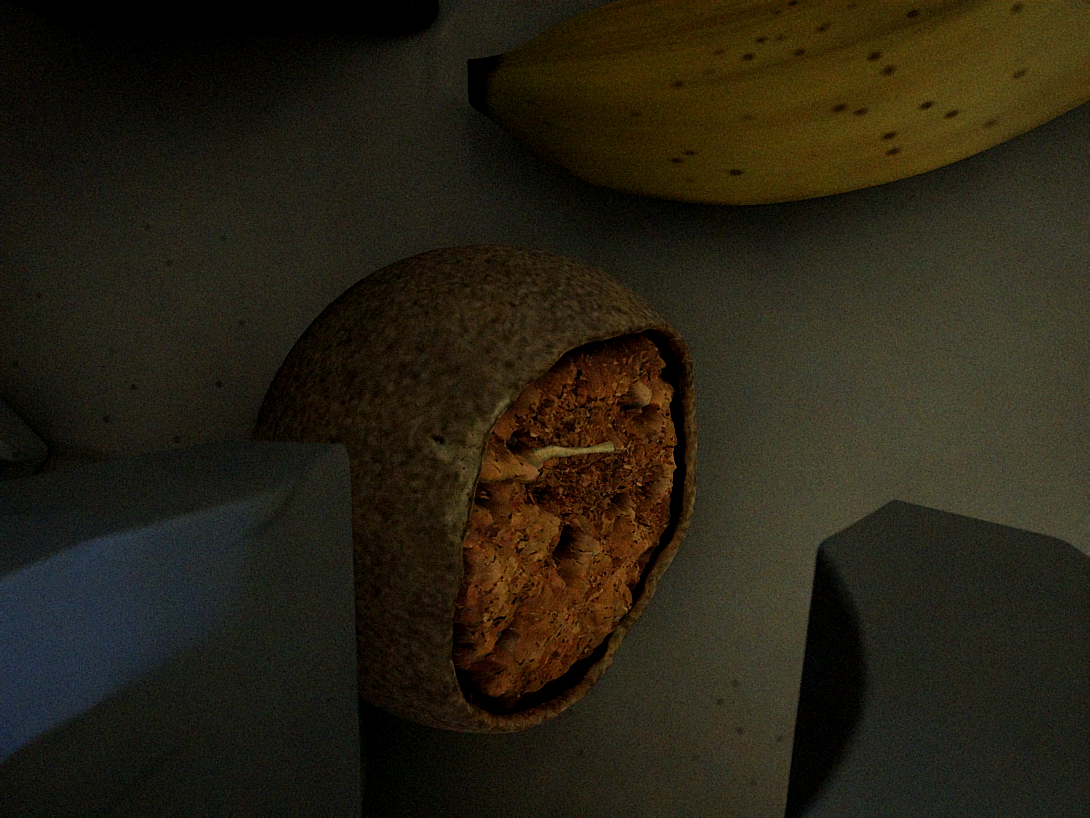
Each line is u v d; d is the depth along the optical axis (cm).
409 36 21.3
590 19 18.1
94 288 23.0
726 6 17.2
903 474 20.3
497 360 14.7
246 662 8.2
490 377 14.5
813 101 16.6
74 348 23.3
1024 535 9.0
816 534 20.7
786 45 16.5
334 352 15.4
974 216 19.7
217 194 22.3
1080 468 19.7
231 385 22.7
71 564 6.5
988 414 19.9
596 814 22.1
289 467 9.2
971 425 20.0
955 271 19.8
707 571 21.2
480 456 14.3
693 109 17.0
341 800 11.1
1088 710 5.3
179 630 7.5
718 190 17.9
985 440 20.0
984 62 16.2
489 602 15.3
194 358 22.8
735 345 20.7
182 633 7.5
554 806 22.3
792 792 8.0
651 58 17.3
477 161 21.2
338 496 10.4
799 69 16.4
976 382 19.9
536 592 16.4
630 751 21.9
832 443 20.5
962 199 19.7
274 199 22.1
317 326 16.3
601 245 21.0
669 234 20.7
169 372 22.9
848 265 20.1
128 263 22.8
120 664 7.0
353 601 11.4
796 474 20.7
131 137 22.5
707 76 16.8
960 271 19.8
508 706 17.2
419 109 21.4
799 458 20.7
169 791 7.6
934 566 7.5
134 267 22.8
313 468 9.3
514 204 21.2
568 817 22.2
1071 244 19.4
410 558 14.4
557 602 16.8
